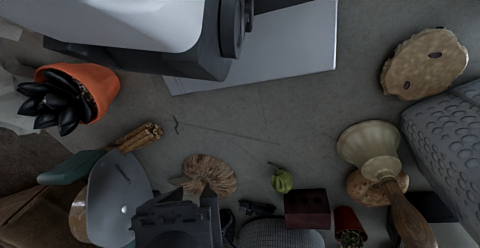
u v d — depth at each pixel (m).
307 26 0.198
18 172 2.001
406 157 0.289
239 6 0.106
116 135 0.359
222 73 0.113
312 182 0.351
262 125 0.296
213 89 0.273
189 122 0.315
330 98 0.254
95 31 0.061
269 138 0.308
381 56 0.217
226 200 0.426
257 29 0.207
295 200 0.350
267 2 0.184
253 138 0.313
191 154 0.358
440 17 0.189
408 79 0.210
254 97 0.270
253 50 0.220
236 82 0.246
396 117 0.255
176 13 0.057
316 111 0.268
